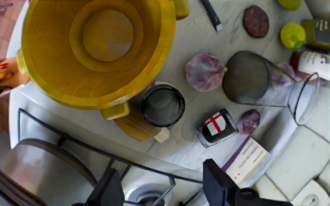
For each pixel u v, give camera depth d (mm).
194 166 292
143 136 187
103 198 63
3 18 487
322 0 130
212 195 78
